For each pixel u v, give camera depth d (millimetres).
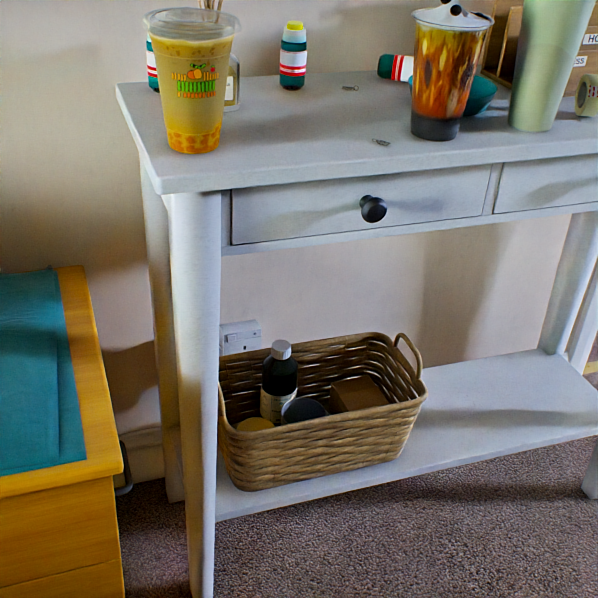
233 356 1263
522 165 987
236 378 1286
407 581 1313
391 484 1498
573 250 1432
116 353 1308
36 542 848
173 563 1318
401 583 1309
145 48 1046
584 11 869
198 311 927
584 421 1392
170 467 1377
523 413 1401
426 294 1474
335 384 1332
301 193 899
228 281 1303
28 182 1094
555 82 917
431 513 1442
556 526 1434
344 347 1333
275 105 995
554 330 1524
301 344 1298
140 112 945
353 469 1254
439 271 1453
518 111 951
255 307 1353
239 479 1193
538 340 1659
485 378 1482
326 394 1369
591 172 1033
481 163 915
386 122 963
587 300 1634
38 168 1088
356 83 1093
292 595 1278
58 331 995
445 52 846
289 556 1343
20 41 990
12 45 990
